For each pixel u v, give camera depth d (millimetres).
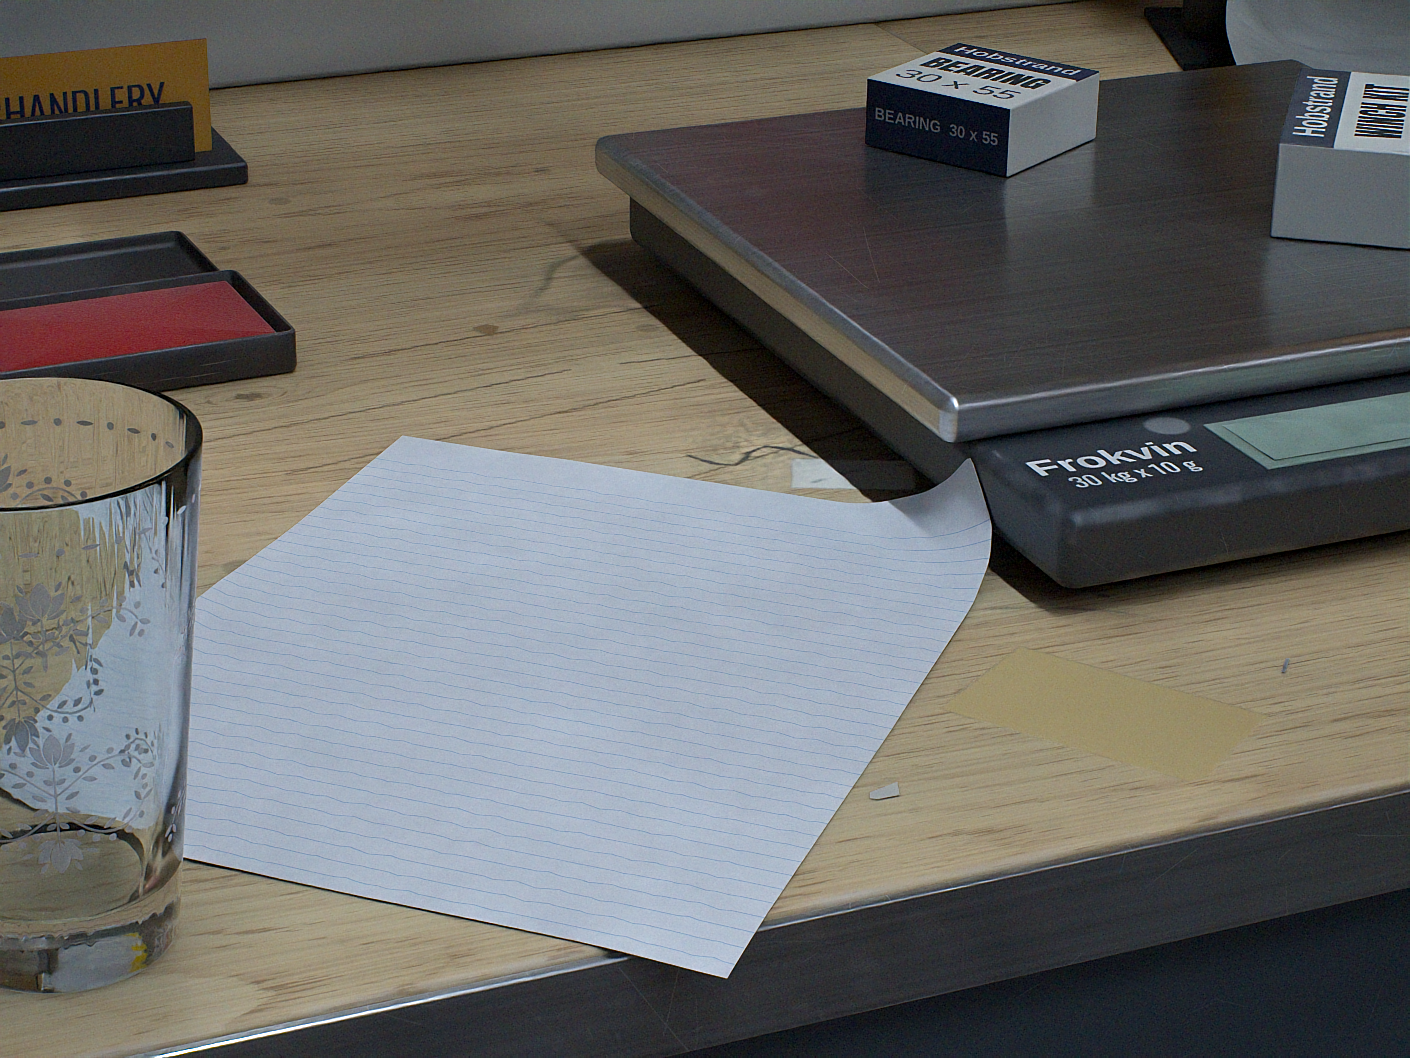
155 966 761
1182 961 880
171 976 757
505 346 1147
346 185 1317
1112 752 867
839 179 1170
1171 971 880
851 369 1054
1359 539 1000
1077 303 1051
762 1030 797
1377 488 971
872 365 1014
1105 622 943
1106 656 922
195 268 1211
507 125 1398
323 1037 745
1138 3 1607
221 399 1096
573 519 1003
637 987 776
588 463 1045
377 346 1145
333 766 852
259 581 957
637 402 1099
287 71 1452
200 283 1168
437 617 937
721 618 939
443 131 1389
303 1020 744
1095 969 868
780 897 794
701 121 1408
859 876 804
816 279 1069
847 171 1179
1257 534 959
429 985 756
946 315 1038
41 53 1403
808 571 970
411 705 885
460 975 759
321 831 819
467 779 846
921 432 1011
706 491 1025
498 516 1005
